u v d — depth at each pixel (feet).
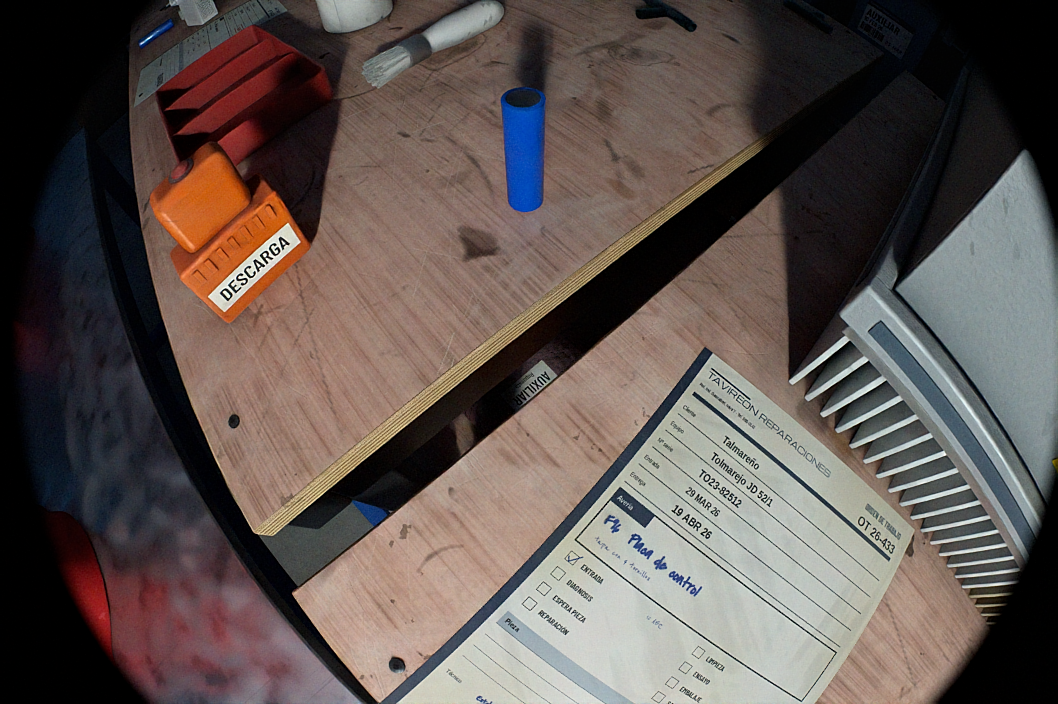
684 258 2.444
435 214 0.748
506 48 0.967
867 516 0.548
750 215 0.758
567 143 0.818
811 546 0.537
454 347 0.653
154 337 2.797
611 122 0.847
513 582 0.529
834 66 1.041
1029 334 0.262
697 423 0.611
